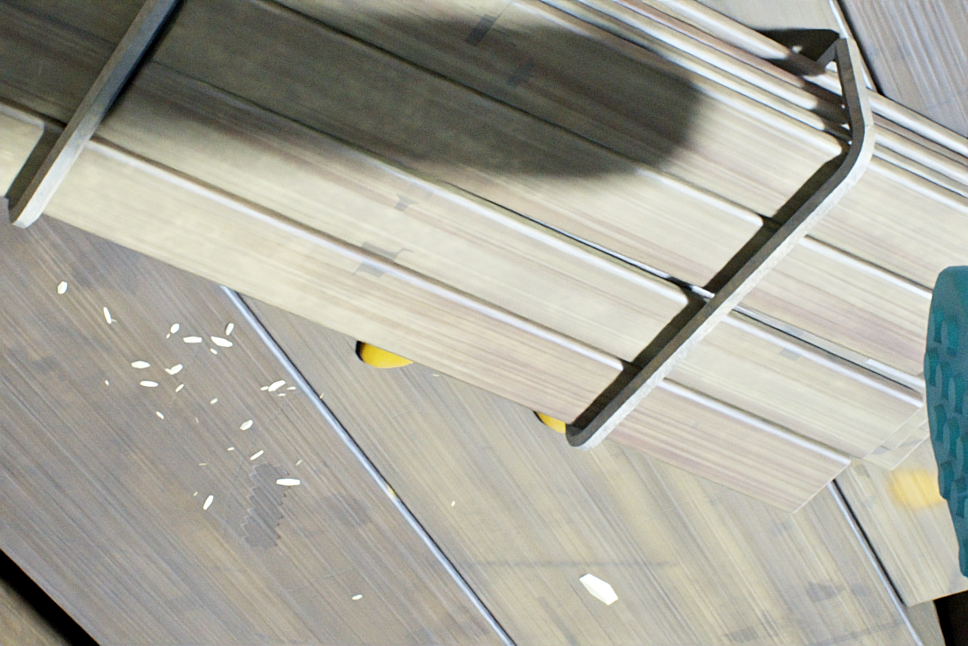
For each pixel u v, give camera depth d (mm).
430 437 238
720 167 190
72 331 225
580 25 179
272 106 184
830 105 192
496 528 249
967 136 208
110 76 179
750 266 197
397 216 193
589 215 194
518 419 236
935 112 206
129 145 187
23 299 221
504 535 250
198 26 178
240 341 226
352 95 183
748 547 252
